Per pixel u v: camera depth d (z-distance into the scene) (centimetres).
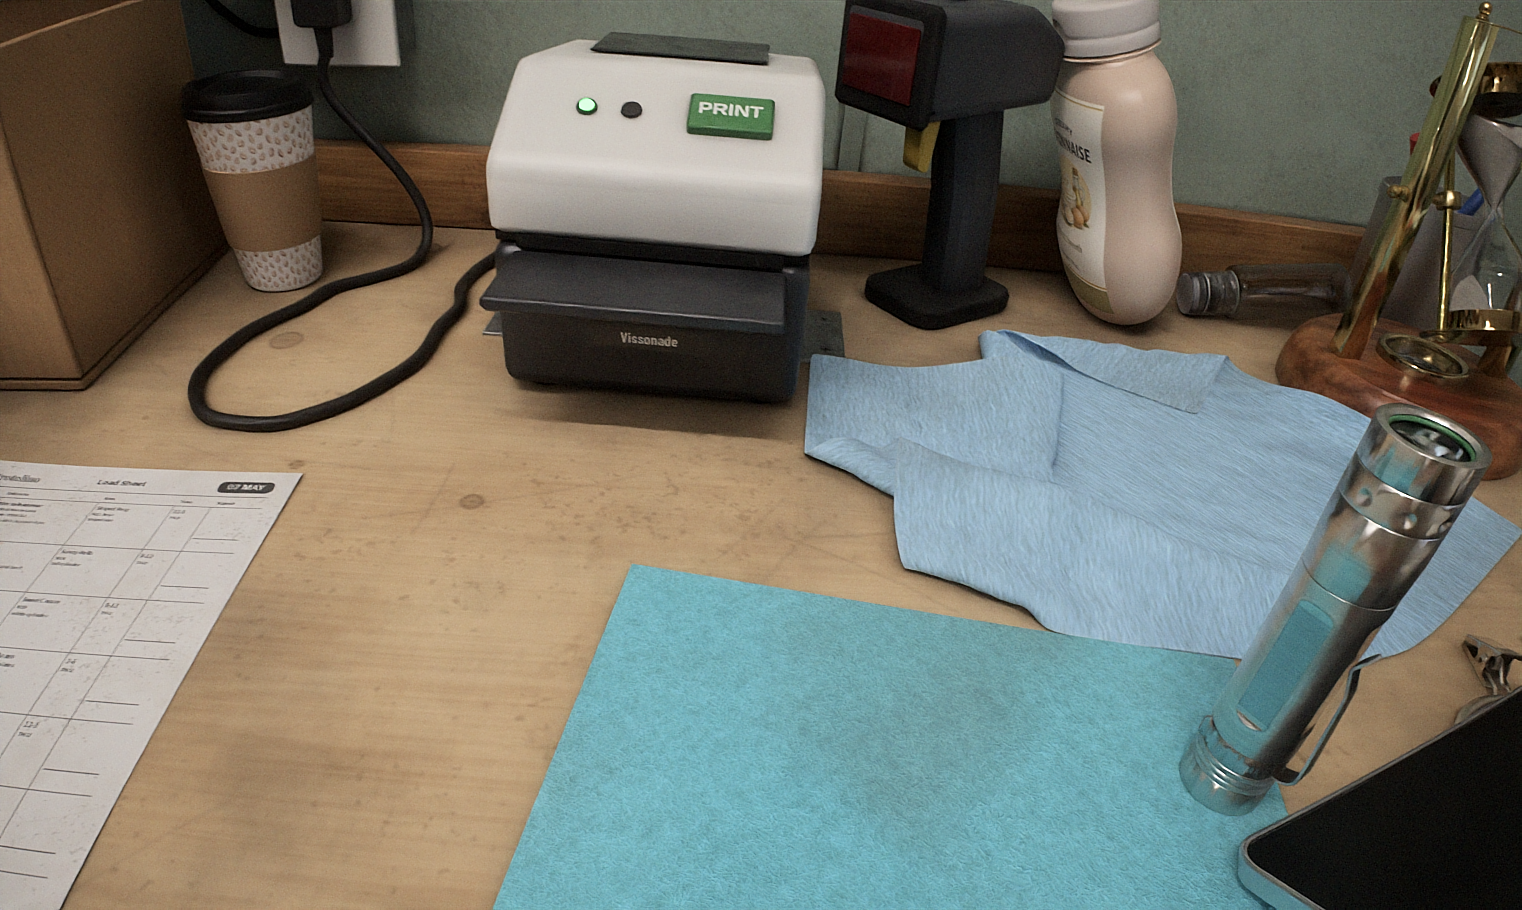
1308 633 19.4
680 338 36.5
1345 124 51.9
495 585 28.7
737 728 24.4
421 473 33.4
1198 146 53.1
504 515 31.7
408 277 48.1
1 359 34.9
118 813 20.5
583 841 21.2
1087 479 36.3
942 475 33.8
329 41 44.5
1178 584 29.9
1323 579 18.7
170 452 33.2
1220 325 51.3
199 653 25.2
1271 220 53.9
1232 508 35.3
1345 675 19.8
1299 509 35.6
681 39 41.3
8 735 21.8
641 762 23.2
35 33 31.0
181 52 42.6
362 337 42.0
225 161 40.2
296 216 43.4
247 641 25.8
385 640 26.3
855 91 41.1
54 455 32.4
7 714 22.4
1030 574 30.2
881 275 50.2
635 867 20.7
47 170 32.7
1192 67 50.4
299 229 43.9
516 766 23.1
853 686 25.9
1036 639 28.1
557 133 33.4
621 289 32.1
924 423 39.0
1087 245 46.5
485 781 22.6
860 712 25.1
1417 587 31.8
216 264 48.1
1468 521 35.8
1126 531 31.0
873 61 39.3
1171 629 29.1
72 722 22.5
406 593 28.1
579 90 34.5
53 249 33.5
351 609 27.3
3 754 21.3
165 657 24.8
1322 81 50.4
